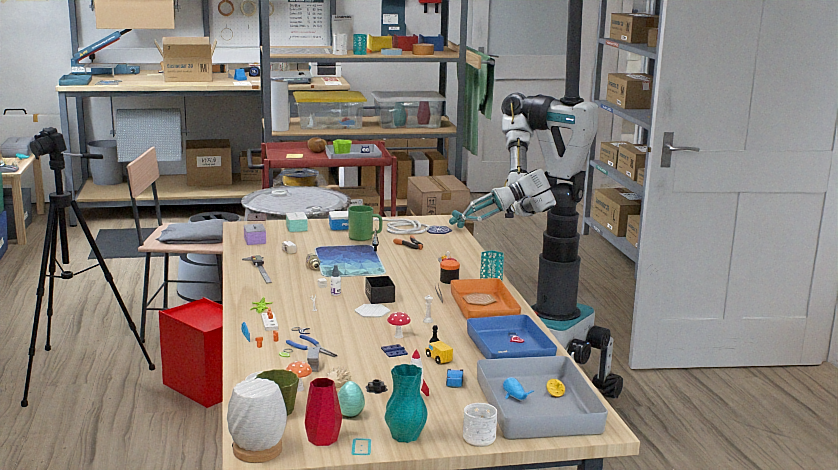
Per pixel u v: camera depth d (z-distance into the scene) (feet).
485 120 23.136
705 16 12.688
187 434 12.018
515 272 18.101
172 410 12.607
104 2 20.496
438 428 6.274
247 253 9.578
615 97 19.049
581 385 6.697
